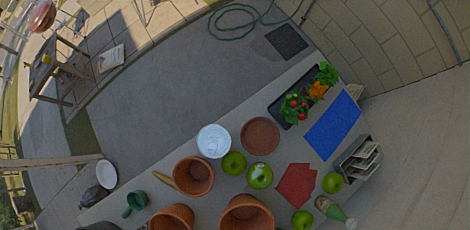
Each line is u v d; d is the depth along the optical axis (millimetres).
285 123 509
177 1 1560
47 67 783
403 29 551
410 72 645
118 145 1276
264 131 501
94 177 1209
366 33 845
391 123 621
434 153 247
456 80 252
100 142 1279
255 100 527
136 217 451
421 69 548
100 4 1522
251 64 1400
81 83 1401
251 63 1402
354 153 445
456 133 176
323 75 451
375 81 1000
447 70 346
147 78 1389
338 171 456
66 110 1343
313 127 506
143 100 1351
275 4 1533
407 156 368
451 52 281
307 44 1437
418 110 468
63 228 1023
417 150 336
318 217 447
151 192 472
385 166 447
